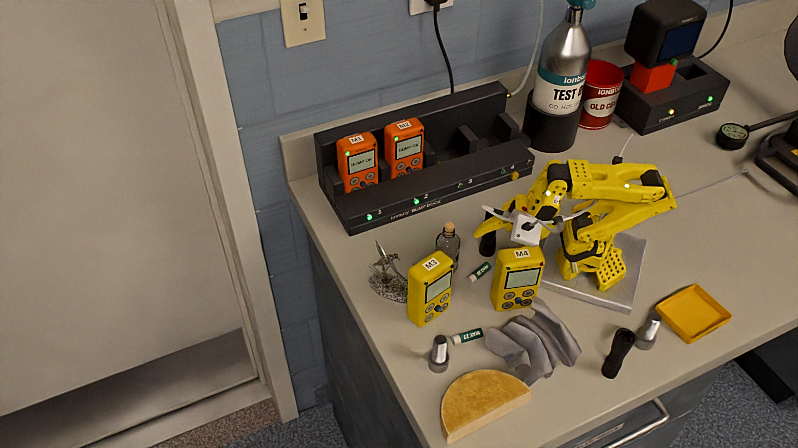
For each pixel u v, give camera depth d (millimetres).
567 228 1002
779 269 1105
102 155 1234
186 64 1057
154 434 1824
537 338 955
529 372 950
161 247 1447
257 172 1223
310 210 1196
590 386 952
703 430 1843
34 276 1348
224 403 1890
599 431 1033
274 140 1192
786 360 1813
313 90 1157
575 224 983
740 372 1971
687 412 1207
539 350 949
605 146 1325
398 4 1117
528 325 993
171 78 1193
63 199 1259
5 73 1060
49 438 1705
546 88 1224
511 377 931
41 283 1368
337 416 1807
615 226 944
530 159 1229
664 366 975
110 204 1314
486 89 1245
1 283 1324
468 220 1181
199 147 1281
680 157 1303
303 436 1826
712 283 1084
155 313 1575
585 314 1040
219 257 1546
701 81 1354
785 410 1886
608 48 1396
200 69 1021
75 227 1314
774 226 1174
